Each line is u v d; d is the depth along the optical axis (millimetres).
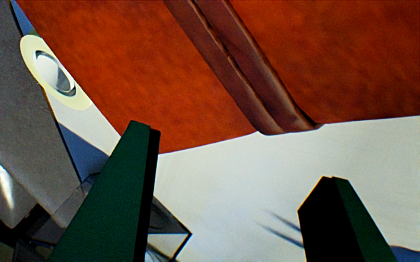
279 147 193
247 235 262
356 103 113
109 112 196
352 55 104
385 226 173
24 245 1987
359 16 96
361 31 98
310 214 70
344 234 60
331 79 114
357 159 164
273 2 113
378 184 163
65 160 715
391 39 93
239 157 218
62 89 264
